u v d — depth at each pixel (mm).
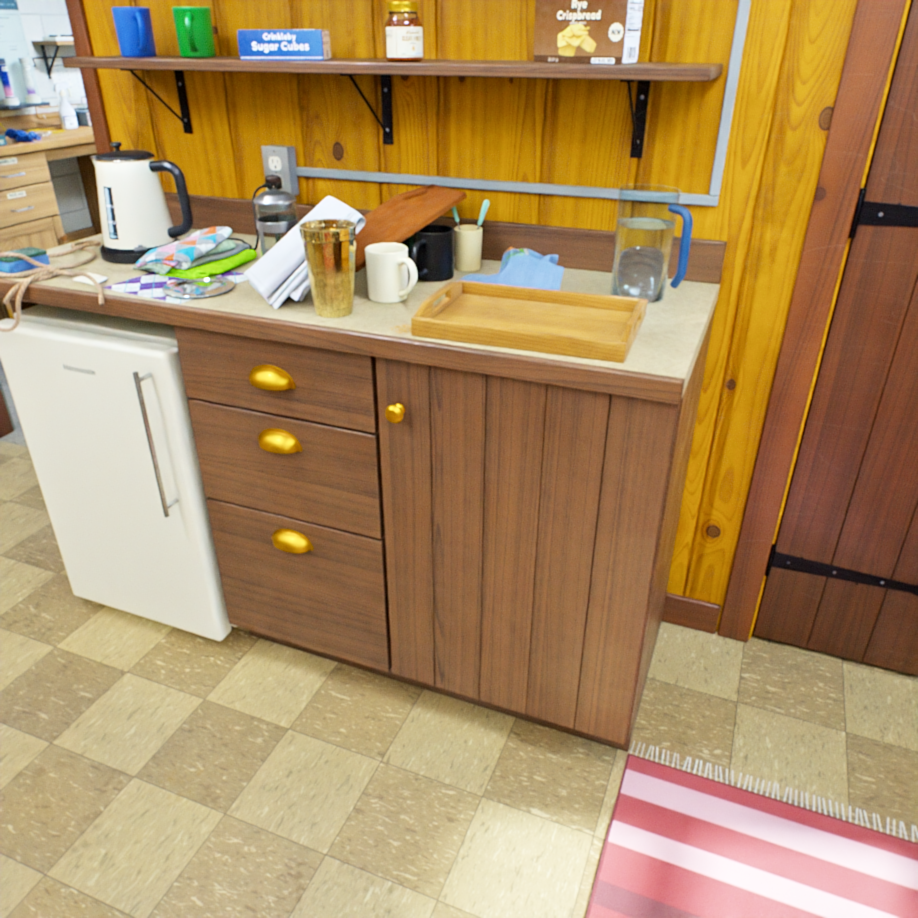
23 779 1592
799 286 1516
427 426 1375
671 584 1967
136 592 1924
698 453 1775
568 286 1557
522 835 1481
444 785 1579
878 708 1757
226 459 1609
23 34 3966
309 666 1874
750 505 1768
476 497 1406
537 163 1615
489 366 1247
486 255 1728
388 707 1761
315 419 1467
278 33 1517
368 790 1569
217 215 1953
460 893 1382
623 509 1300
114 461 1723
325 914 1349
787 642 1919
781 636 1918
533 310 1396
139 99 1910
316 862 1434
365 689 1809
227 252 1693
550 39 1410
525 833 1485
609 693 1501
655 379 1151
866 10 1283
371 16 1607
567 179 1607
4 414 2914
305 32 1516
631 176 1557
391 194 1773
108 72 1909
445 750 1656
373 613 1654
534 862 1433
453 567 1506
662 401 1163
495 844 1465
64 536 1932
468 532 1451
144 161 1653
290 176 1813
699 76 1245
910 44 1297
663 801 1539
